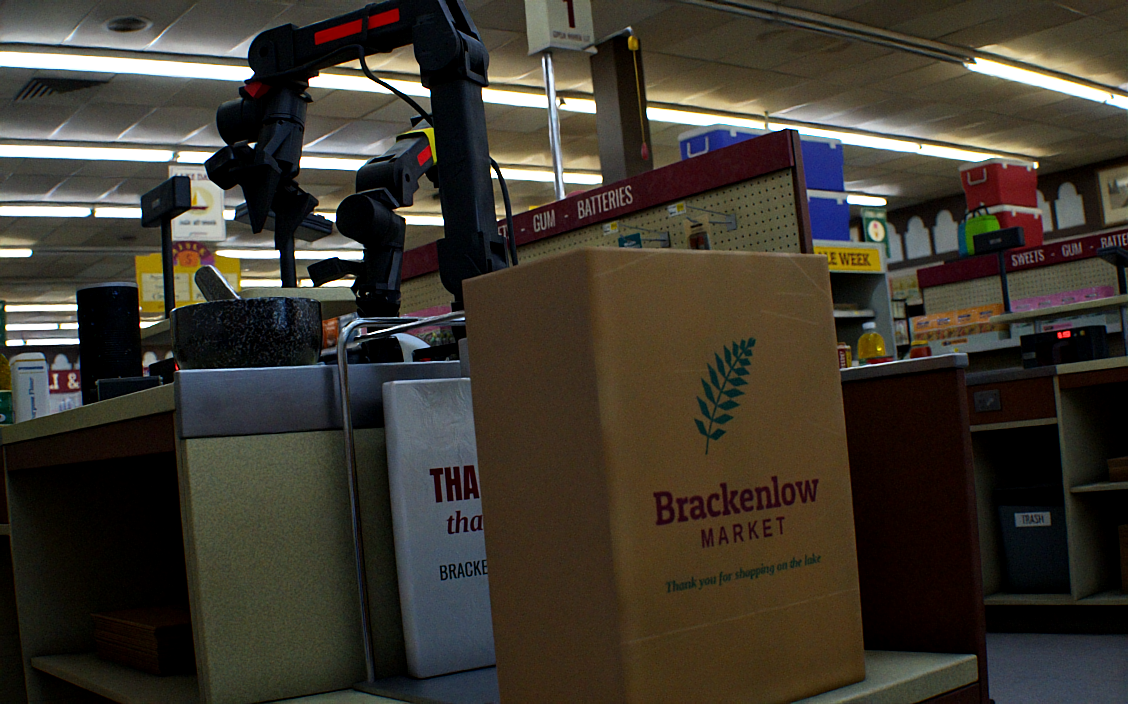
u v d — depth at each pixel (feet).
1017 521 13.797
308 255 57.693
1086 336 14.096
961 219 57.935
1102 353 14.151
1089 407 13.279
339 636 4.845
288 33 5.313
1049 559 13.485
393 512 4.882
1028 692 10.542
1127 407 13.806
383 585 4.986
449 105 5.001
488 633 5.000
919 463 4.499
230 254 55.421
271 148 5.184
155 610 6.624
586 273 3.616
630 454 3.625
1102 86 38.977
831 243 27.127
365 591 4.846
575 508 3.667
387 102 35.495
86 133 34.940
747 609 3.820
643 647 3.570
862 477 4.704
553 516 3.747
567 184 49.143
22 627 6.682
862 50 34.030
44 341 81.079
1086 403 13.248
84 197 42.827
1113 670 10.835
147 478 7.248
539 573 3.805
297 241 54.828
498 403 3.949
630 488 3.610
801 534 3.994
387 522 5.033
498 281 3.938
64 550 6.892
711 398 3.833
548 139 41.625
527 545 3.848
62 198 42.553
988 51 34.682
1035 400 13.159
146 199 9.322
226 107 5.438
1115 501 13.430
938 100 40.113
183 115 34.444
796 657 3.921
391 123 37.791
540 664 3.809
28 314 69.866
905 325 34.364
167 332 8.631
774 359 4.012
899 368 4.549
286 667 4.697
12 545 6.722
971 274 21.066
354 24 5.201
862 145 46.168
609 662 3.557
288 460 4.816
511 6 28.567
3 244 49.226
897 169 51.191
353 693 4.739
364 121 37.251
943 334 20.876
